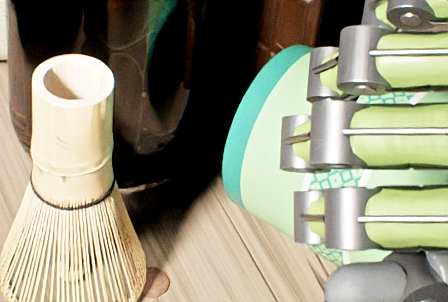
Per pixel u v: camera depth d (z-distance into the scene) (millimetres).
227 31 617
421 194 346
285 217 528
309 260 561
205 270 552
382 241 347
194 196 584
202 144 610
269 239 568
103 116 468
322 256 535
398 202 344
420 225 341
